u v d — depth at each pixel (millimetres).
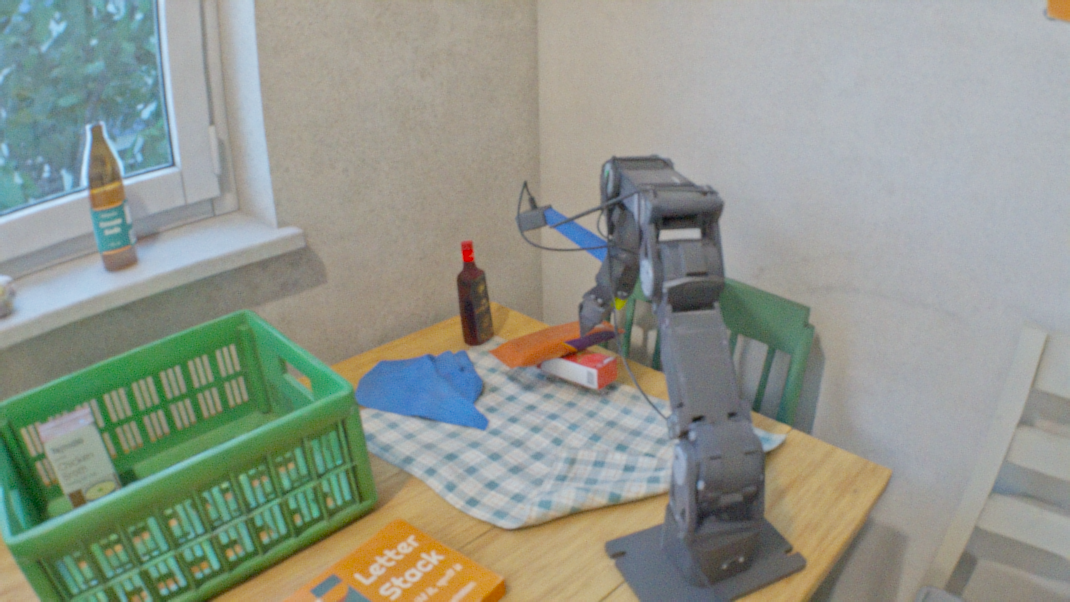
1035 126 645
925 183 778
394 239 1093
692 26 953
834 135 852
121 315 780
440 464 802
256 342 829
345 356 1085
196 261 814
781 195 943
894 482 933
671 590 599
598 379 914
